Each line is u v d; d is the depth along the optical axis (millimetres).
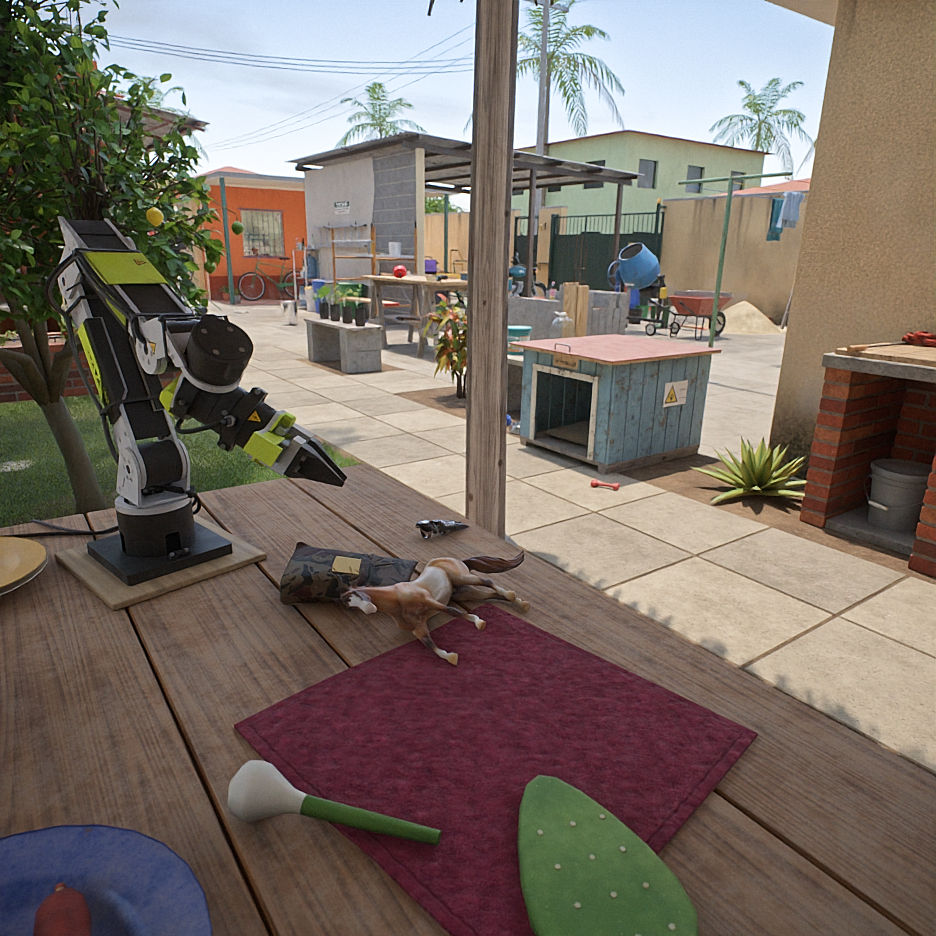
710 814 527
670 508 3266
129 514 874
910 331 3183
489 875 468
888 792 552
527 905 438
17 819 512
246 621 789
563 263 16128
